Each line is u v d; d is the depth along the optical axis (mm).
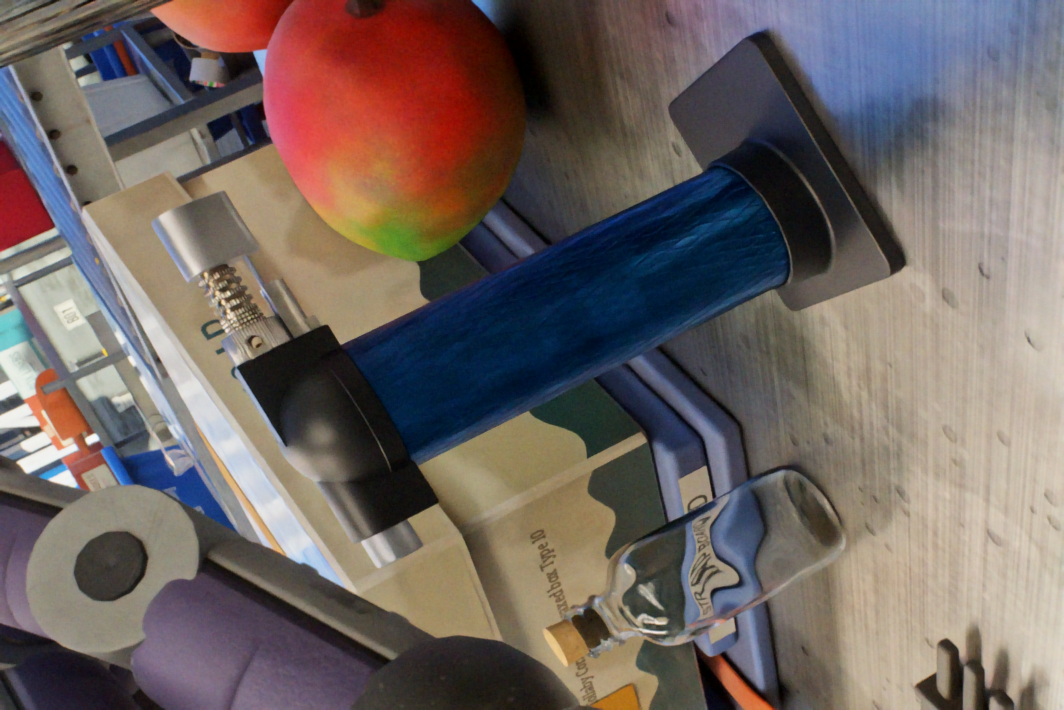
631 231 424
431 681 149
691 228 424
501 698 149
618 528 624
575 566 626
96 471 5629
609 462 595
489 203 574
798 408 533
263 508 735
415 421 405
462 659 152
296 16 551
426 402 405
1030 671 486
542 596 628
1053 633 458
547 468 592
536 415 611
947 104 360
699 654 764
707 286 426
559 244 428
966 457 446
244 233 415
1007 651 492
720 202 428
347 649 155
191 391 730
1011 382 402
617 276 418
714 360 577
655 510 629
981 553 471
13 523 170
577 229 631
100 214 725
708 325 563
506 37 583
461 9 550
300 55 542
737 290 432
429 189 545
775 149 434
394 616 162
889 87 377
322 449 402
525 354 411
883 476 502
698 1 438
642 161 535
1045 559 438
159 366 2922
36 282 7551
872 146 399
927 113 369
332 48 534
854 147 407
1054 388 386
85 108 2518
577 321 415
